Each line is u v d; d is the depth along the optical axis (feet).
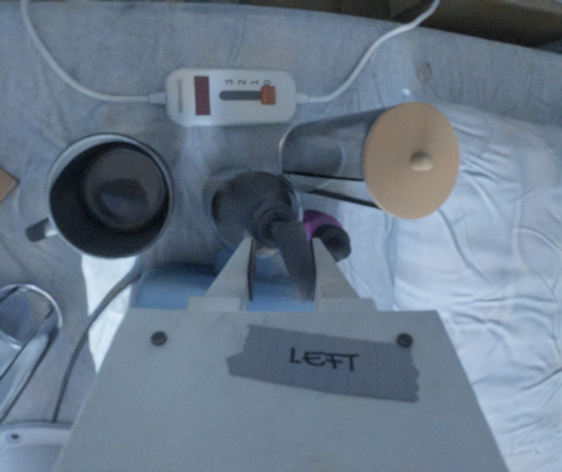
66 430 1.101
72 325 1.081
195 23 1.019
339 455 0.292
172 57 1.013
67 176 0.840
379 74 1.207
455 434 0.301
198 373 0.370
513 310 1.061
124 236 0.987
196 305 0.500
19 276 1.005
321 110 1.174
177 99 0.974
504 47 1.382
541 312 1.081
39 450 1.052
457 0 1.498
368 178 0.623
